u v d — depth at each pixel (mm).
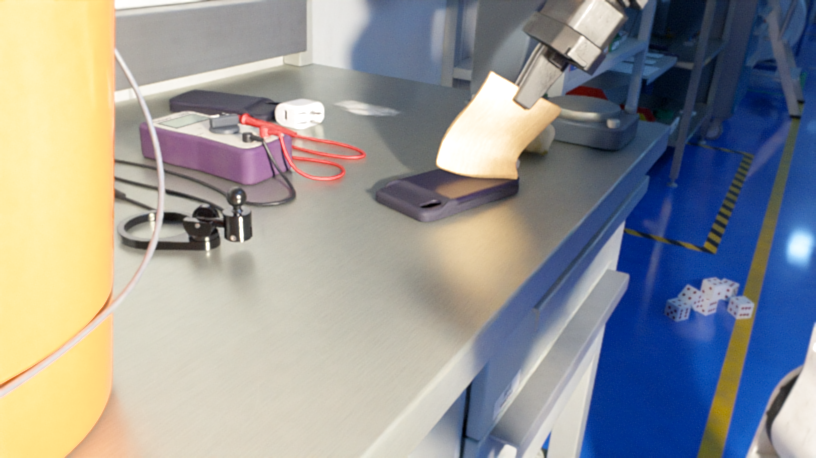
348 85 1195
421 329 507
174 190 723
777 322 2249
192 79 1144
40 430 344
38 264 309
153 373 443
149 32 974
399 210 700
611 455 1645
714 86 3953
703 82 4025
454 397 491
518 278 587
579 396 1223
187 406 416
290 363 461
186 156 773
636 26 3843
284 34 1223
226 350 470
